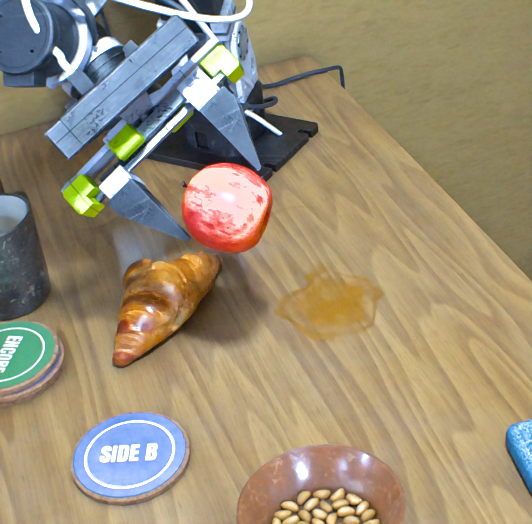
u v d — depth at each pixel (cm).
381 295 90.5
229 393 82.4
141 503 73.8
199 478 75.2
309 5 130.1
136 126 75.1
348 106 120.3
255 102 112.1
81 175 73.9
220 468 75.8
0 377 84.3
